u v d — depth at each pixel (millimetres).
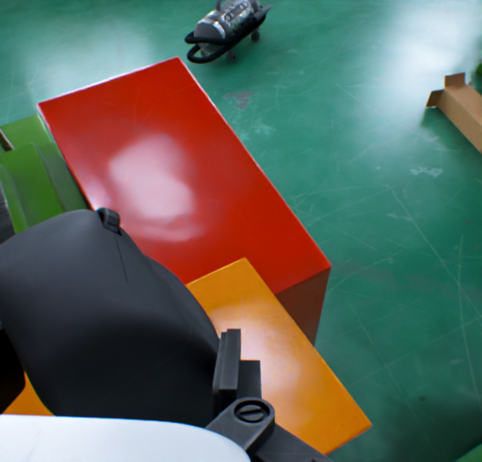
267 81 2186
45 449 73
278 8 2735
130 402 137
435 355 1189
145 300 137
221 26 2154
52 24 2905
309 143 1835
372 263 1407
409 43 2300
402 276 1364
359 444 1062
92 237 149
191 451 73
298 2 2766
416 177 1643
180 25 2708
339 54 2293
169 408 145
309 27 2527
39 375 120
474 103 1740
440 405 1104
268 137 1888
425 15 2489
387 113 1920
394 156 1732
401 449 1047
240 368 133
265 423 99
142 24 2770
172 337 137
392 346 1218
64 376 122
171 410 146
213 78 2255
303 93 2085
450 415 1086
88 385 127
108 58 2510
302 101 2042
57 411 126
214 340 176
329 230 1514
